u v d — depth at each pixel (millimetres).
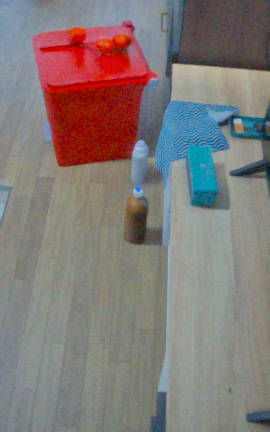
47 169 2114
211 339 1128
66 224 1940
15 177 2080
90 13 2911
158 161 1613
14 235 1898
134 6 2980
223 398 1044
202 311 1172
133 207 1736
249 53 1755
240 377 1074
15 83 2469
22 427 1461
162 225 1954
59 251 1861
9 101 2381
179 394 1047
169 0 2411
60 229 1924
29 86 2457
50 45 1938
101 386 1552
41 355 1608
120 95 1865
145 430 1472
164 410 1047
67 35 1986
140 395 1539
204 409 1028
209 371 1081
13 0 2987
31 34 2752
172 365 1087
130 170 2127
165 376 1233
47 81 1793
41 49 1935
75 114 1898
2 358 1595
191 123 1557
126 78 1825
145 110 2372
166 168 1523
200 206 1369
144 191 2058
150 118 2338
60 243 1884
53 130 1957
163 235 1754
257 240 1305
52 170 2111
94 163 2145
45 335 1652
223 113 1572
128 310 1722
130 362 1606
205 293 1202
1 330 1656
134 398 1532
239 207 1372
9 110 2341
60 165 2120
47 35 1983
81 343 1640
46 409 1499
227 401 1040
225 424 1009
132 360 1610
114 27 2035
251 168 1414
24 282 1774
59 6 2953
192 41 1733
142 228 1828
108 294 1758
